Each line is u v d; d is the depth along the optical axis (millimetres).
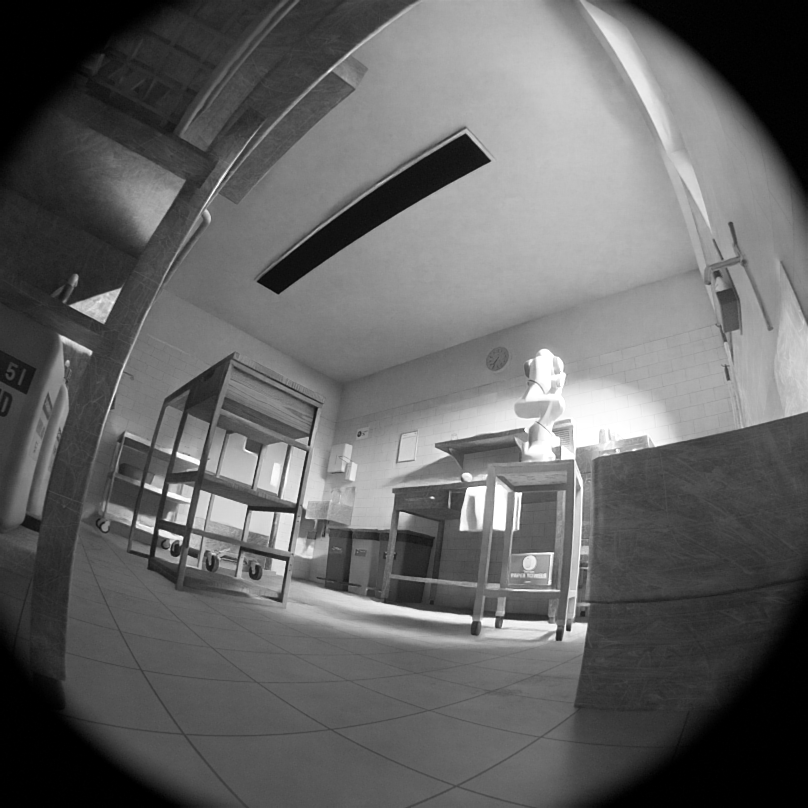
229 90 490
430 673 788
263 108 516
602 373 2977
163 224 395
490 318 3778
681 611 458
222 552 2688
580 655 974
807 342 431
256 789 212
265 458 4530
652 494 568
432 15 1364
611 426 2770
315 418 1896
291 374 4952
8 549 240
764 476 426
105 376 330
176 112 518
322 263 3320
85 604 604
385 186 2506
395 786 262
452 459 3750
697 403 2309
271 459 4584
